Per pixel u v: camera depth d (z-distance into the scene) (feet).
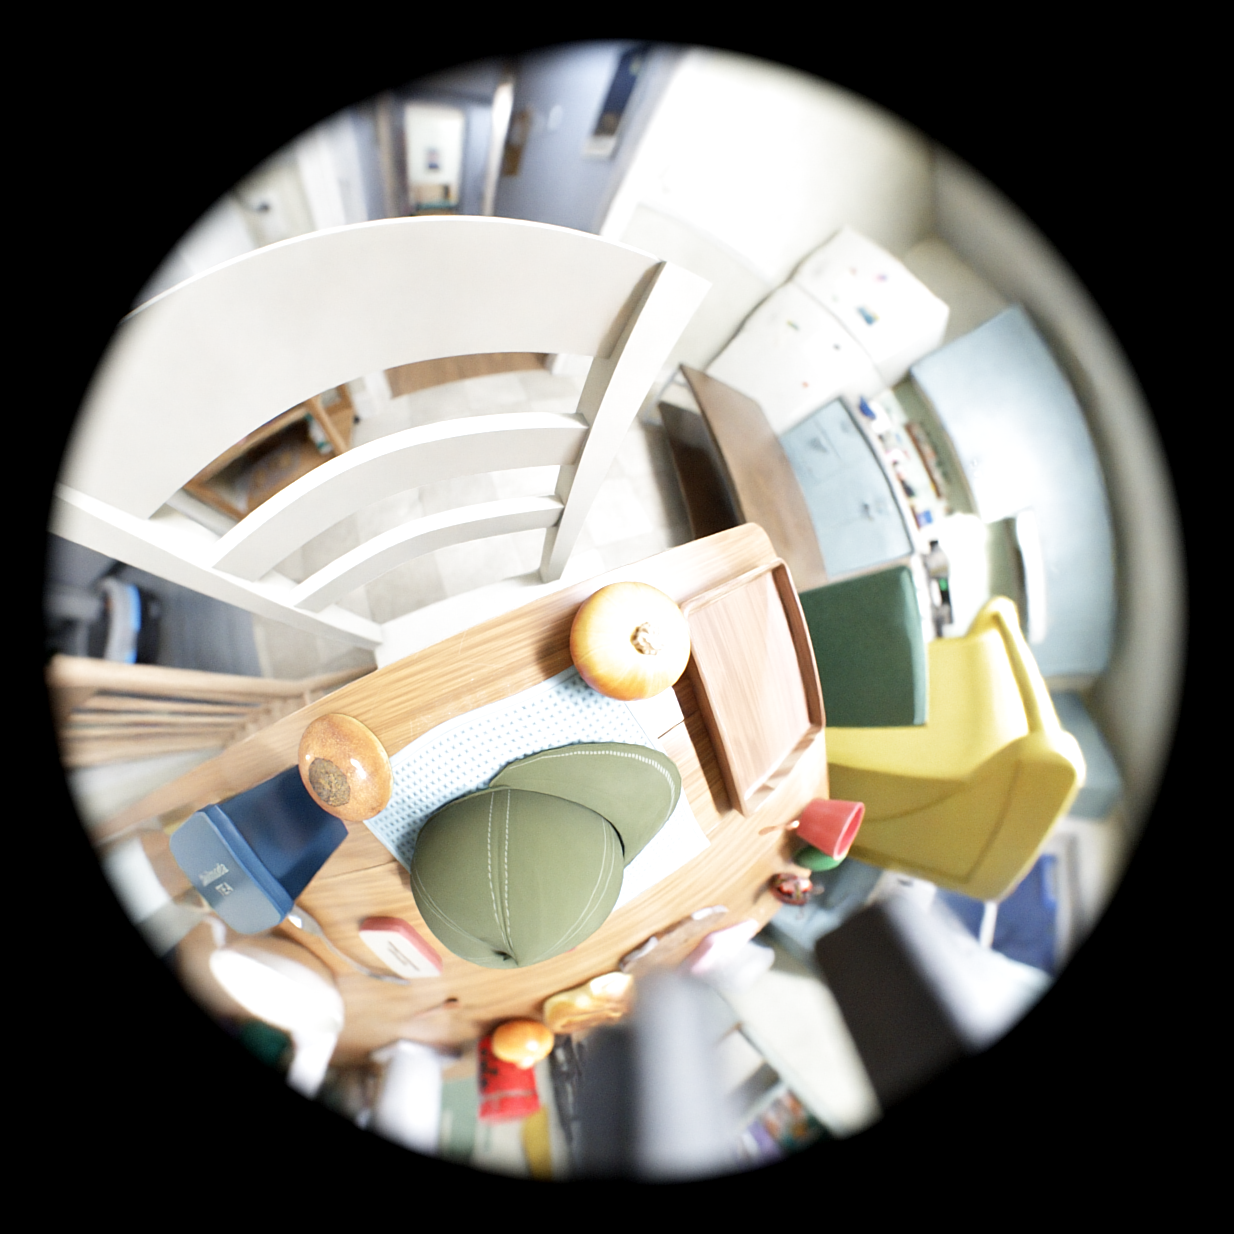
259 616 1.452
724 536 0.985
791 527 3.014
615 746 0.629
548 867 0.350
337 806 0.280
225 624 1.079
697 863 0.731
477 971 0.311
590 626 0.548
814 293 1.551
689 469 3.686
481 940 0.217
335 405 1.660
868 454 2.954
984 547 1.980
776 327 2.581
